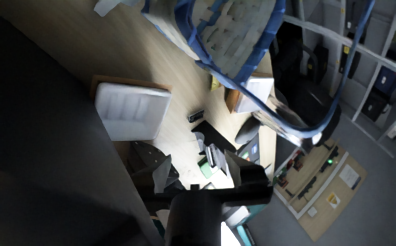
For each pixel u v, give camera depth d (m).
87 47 0.227
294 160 1.477
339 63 0.808
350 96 1.134
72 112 0.128
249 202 0.158
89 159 0.095
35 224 0.062
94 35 0.221
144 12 0.200
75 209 0.065
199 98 0.352
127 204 0.089
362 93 0.918
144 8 0.198
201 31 0.245
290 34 1.206
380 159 0.731
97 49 0.233
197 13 0.238
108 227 0.084
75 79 0.230
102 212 0.073
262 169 0.156
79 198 0.064
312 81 1.098
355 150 1.037
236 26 0.208
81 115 0.140
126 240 0.080
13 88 0.083
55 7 0.183
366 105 0.714
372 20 0.429
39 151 0.066
